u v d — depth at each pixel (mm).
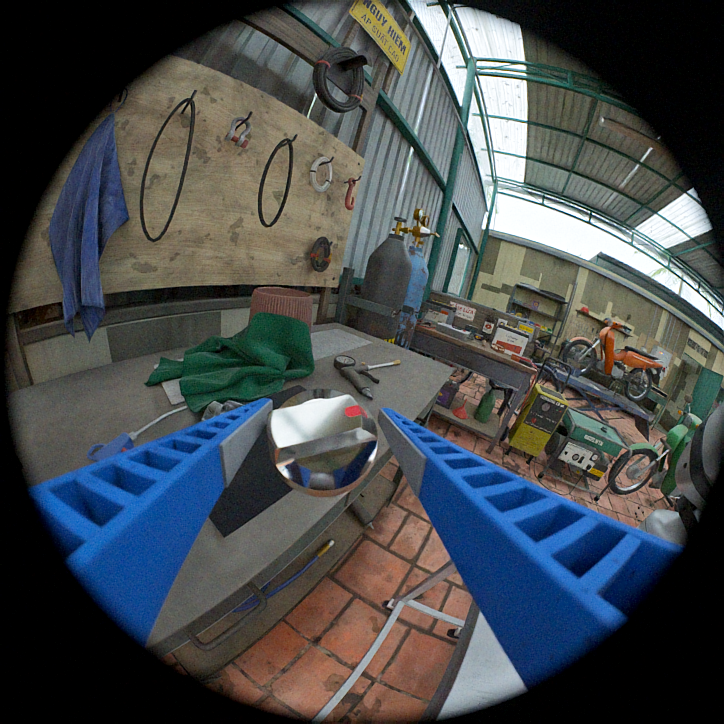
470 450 1701
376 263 983
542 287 4232
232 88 272
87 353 345
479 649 114
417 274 1193
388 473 1351
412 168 1454
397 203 1495
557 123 1591
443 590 682
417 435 71
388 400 529
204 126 296
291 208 649
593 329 3693
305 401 102
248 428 66
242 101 319
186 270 462
